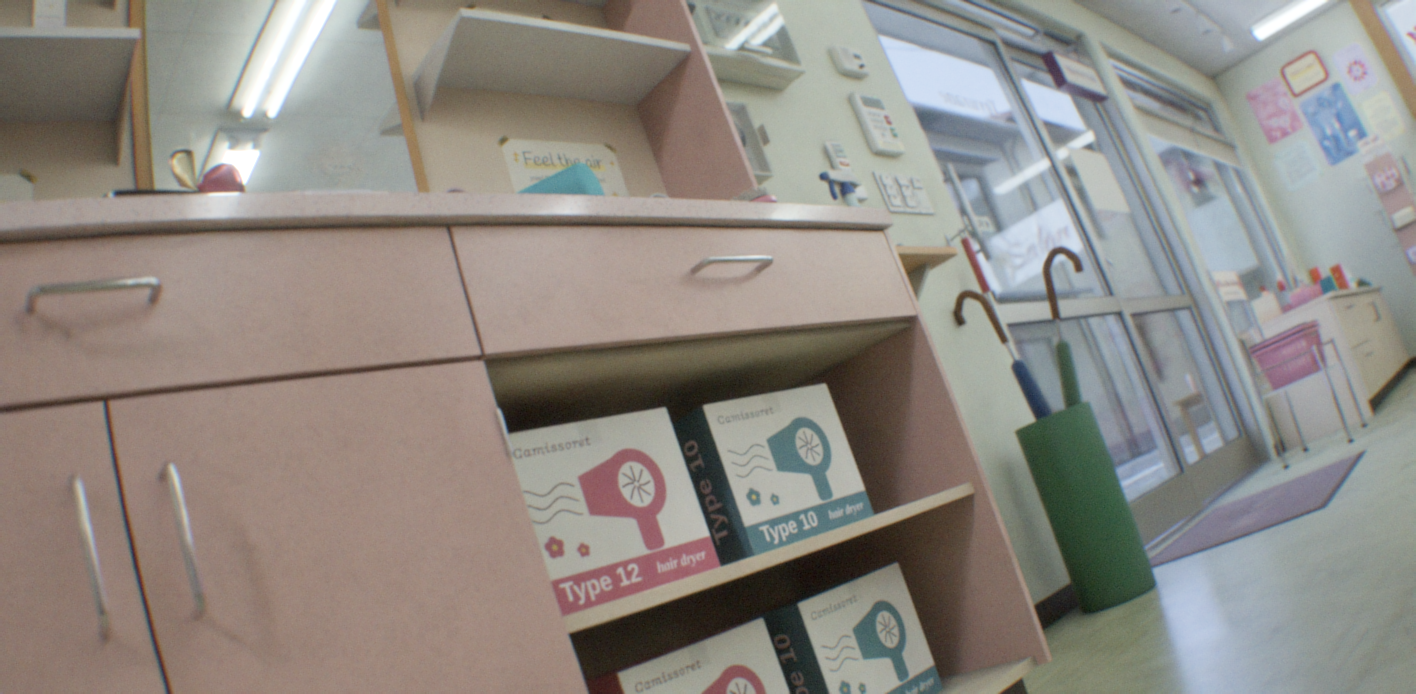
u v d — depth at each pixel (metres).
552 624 0.901
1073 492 2.177
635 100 1.930
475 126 1.645
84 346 0.690
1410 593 1.097
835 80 2.563
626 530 1.116
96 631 0.617
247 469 0.759
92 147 1.144
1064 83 3.782
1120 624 1.880
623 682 1.063
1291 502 2.434
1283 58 5.925
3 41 0.920
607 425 1.156
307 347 0.839
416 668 0.794
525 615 0.886
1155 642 1.577
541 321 1.034
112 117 1.172
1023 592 1.434
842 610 1.352
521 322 1.015
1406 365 5.549
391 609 0.800
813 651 1.284
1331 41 5.649
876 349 1.590
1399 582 1.175
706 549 1.179
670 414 1.553
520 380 1.066
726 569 1.097
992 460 2.347
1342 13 5.552
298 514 0.776
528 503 1.048
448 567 0.853
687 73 1.836
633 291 1.140
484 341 0.975
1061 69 3.791
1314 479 2.665
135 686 0.623
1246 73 6.141
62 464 0.645
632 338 1.111
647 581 1.107
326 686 0.733
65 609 0.606
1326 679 0.960
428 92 1.548
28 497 0.615
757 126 2.234
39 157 1.080
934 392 1.518
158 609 0.661
